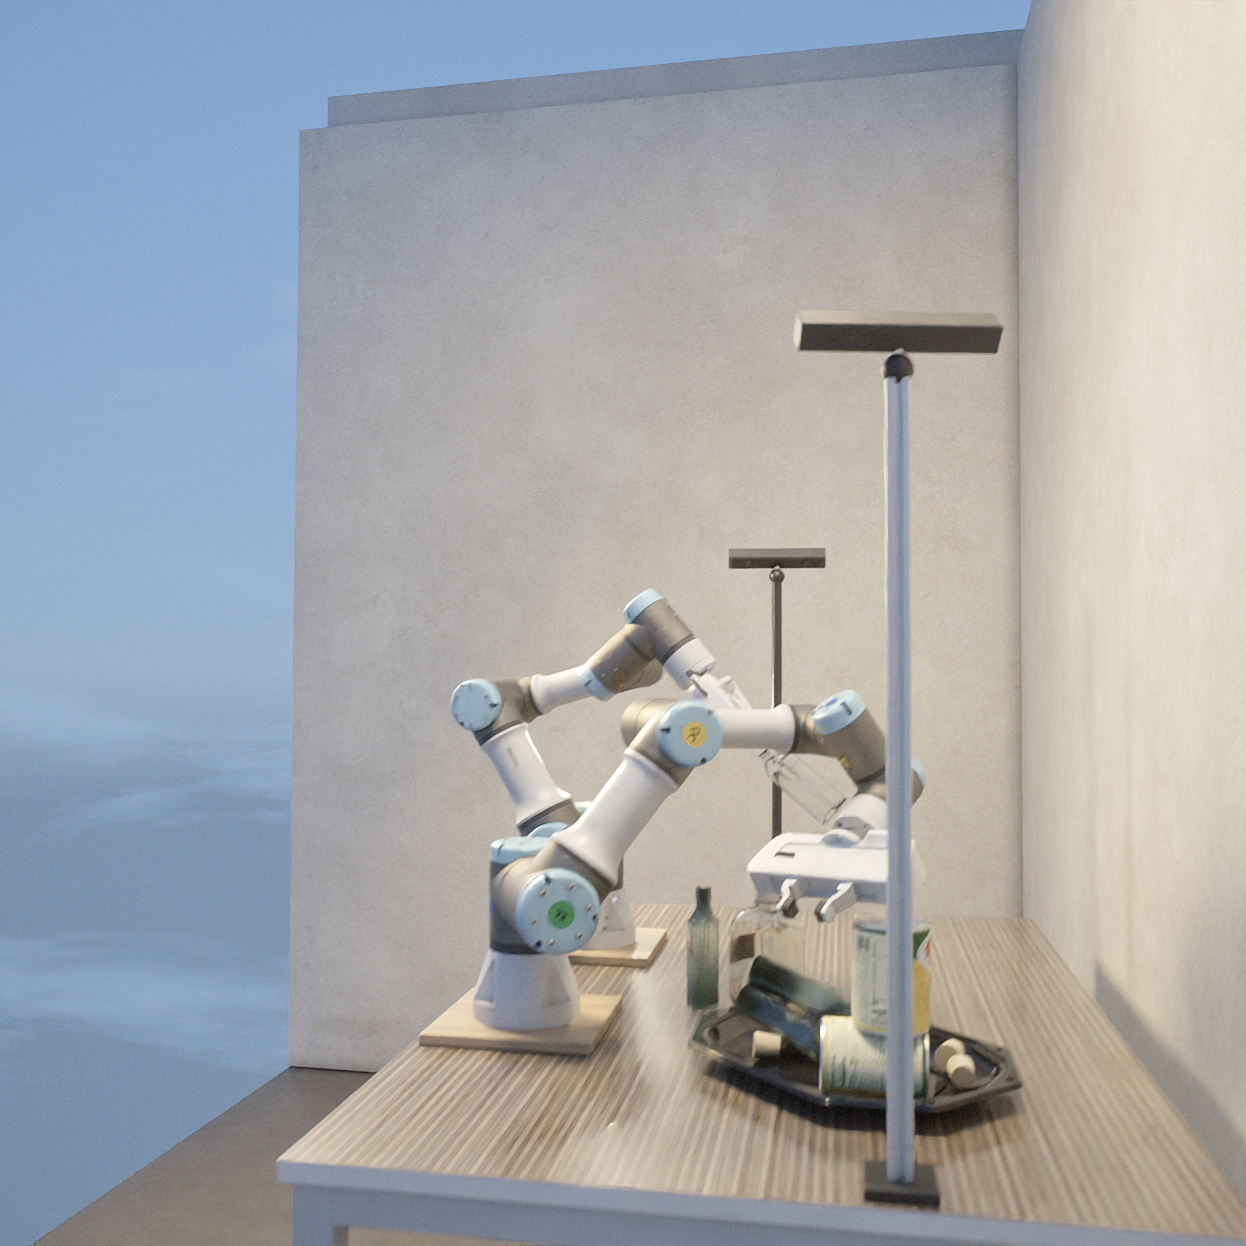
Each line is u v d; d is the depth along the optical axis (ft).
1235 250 4.156
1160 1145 3.611
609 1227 3.339
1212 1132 4.466
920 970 3.888
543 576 11.027
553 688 6.033
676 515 10.797
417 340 11.345
